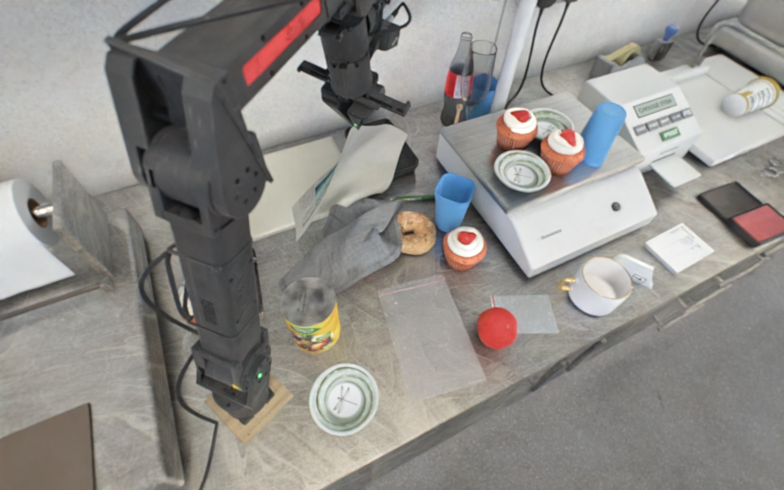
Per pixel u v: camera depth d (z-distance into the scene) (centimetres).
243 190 32.4
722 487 135.0
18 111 62.9
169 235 74.3
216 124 27.0
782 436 145.2
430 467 134.5
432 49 89.1
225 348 44.1
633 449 140.5
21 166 69.1
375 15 48.3
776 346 165.4
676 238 78.2
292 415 57.5
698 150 91.6
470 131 79.1
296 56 76.4
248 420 54.7
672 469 137.4
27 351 53.6
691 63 110.6
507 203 68.6
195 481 52.4
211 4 63.8
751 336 167.5
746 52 113.2
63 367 52.6
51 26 57.1
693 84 106.3
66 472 45.6
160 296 67.2
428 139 92.9
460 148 76.1
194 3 62.7
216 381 51.8
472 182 72.0
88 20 58.4
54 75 61.5
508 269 73.4
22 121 64.2
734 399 152.1
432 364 62.6
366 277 71.1
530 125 71.7
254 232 74.2
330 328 58.6
